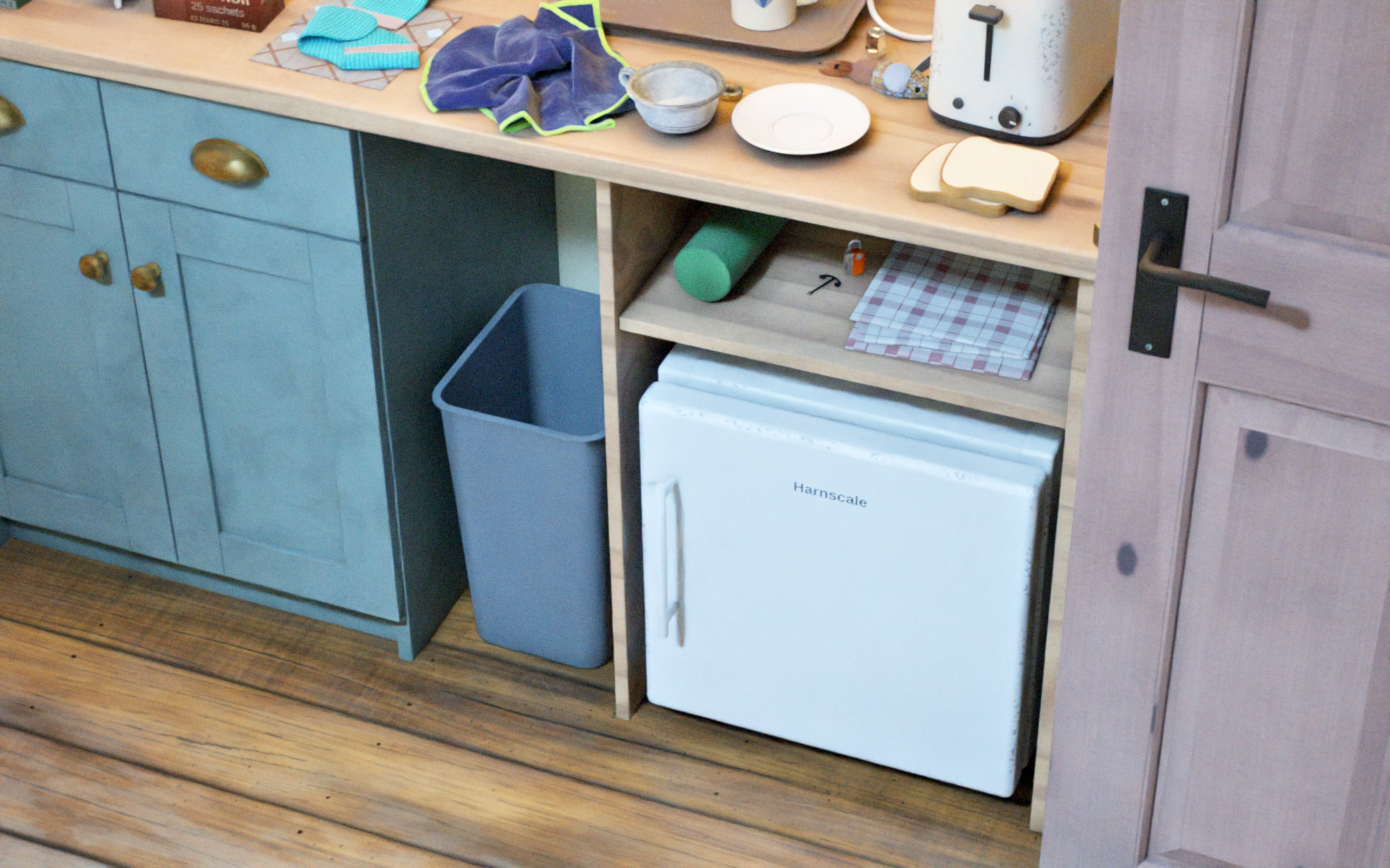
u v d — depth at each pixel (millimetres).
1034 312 2993
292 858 3180
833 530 3048
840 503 3020
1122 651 2714
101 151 3123
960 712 3135
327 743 3338
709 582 3170
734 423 3017
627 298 3021
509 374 3452
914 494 2971
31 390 3422
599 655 3432
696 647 3240
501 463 3266
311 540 3382
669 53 3002
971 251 2711
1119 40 2322
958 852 3177
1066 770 2840
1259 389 2466
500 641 3471
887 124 2870
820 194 2756
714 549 3136
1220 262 2406
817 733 3245
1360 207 2320
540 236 3554
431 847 3194
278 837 3208
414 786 3275
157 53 3014
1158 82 2329
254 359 3235
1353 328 2388
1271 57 2280
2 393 3447
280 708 3391
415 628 3444
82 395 3391
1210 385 2499
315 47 3009
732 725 3358
